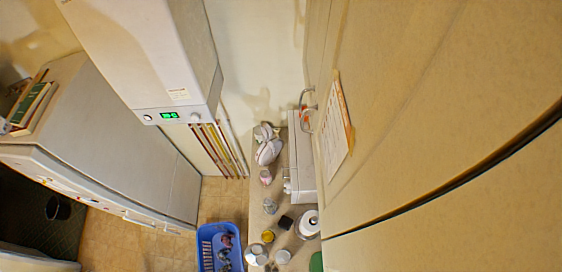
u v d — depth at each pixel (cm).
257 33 80.4
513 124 5.9
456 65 9.3
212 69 81.2
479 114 7.9
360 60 24.7
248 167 197.7
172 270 156.0
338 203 36.6
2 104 75.3
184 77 62.6
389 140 18.2
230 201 198.7
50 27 55.4
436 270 9.9
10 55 56.2
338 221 36.2
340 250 33.8
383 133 21.0
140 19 42.9
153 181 119.5
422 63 13.4
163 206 127.9
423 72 13.5
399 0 14.1
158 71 59.1
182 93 68.8
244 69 96.8
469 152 8.7
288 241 99.9
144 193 107.9
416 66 14.1
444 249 9.7
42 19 50.4
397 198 16.4
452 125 10.0
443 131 10.9
